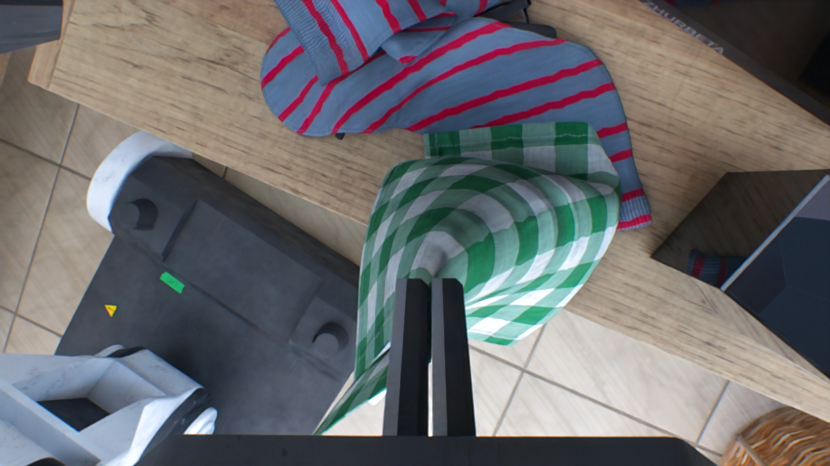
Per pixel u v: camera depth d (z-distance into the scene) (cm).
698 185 33.0
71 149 105.8
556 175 27.7
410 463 8.9
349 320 79.3
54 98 105.3
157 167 83.8
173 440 9.4
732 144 32.5
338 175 35.9
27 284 109.9
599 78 32.9
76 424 58.0
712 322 33.6
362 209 35.9
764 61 25.2
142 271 87.7
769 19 22.0
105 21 37.0
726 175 32.3
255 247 82.4
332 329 77.6
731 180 31.1
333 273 82.5
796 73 24.4
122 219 78.6
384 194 30.6
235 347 86.7
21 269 109.8
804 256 30.1
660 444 9.0
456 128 34.4
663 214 33.4
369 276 26.3
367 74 32.7
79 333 90.3
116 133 104.3
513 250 20.8
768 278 32.7
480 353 98.8
